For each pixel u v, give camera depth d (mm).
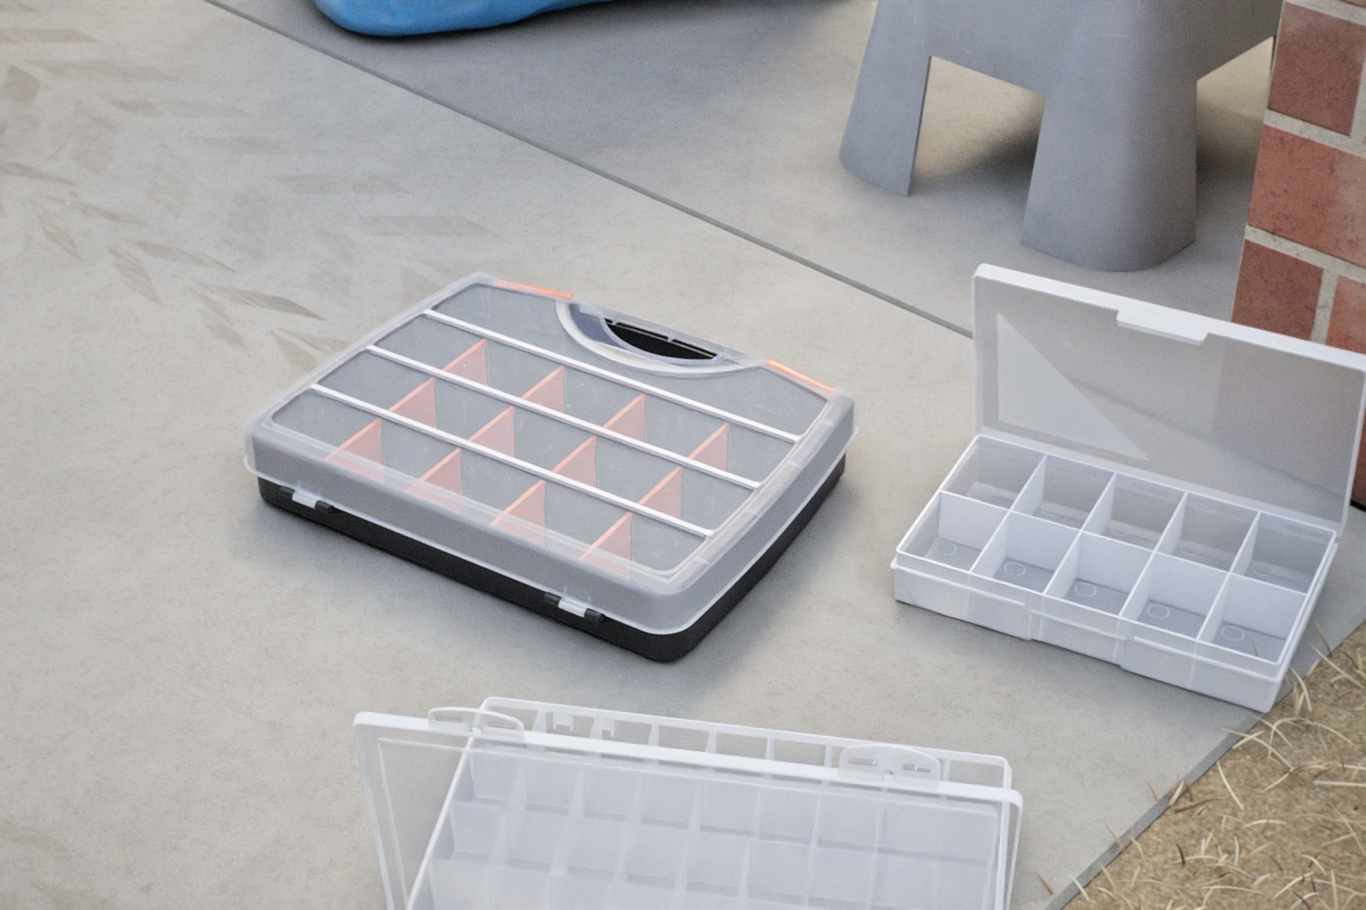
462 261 1592
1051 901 1073
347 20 1898
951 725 1179
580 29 1934
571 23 1944
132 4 1976
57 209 1656
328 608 1260
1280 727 1187
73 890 1077
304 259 1594
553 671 1214
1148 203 1567
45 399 1439
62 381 1458
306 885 1080
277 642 1234
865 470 1376
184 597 1268
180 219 1643
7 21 1944
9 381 1457
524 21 1948
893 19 1638
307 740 1167
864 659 1224
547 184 1692
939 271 1582
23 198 1670
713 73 1859
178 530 1321
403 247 1609
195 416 1423
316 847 1101
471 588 1275
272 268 1583
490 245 1612
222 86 1835
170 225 1635
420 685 1204
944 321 1526
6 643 1233
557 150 1740
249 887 1079
